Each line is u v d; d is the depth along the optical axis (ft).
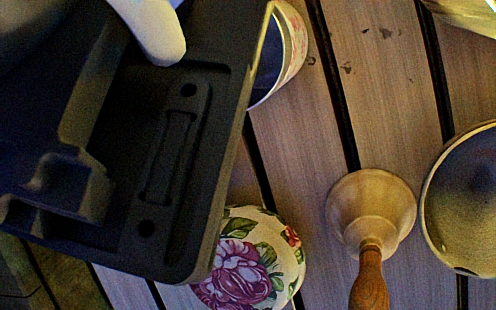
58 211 0.221
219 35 0.315
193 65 0.288
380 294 0.733
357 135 1.085
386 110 1.041
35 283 2.380
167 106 0.270
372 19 0.979
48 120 0.211
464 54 0.936
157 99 0.280
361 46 1.009
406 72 0.995
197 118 0.263
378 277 0.787
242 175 1.222
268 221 1.121
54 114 0.212
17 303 2.357
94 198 0.222
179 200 0.247
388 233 0.951
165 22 0.224
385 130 1.058
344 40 1.016
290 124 1.131
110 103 0.284
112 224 0.248
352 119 1.075
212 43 0.312
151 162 0.255
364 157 1.098
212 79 0.282
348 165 1.125
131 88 0.287
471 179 0.978
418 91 1.001
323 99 1.083
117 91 0.287
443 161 0.888
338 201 1.109
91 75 0.231
